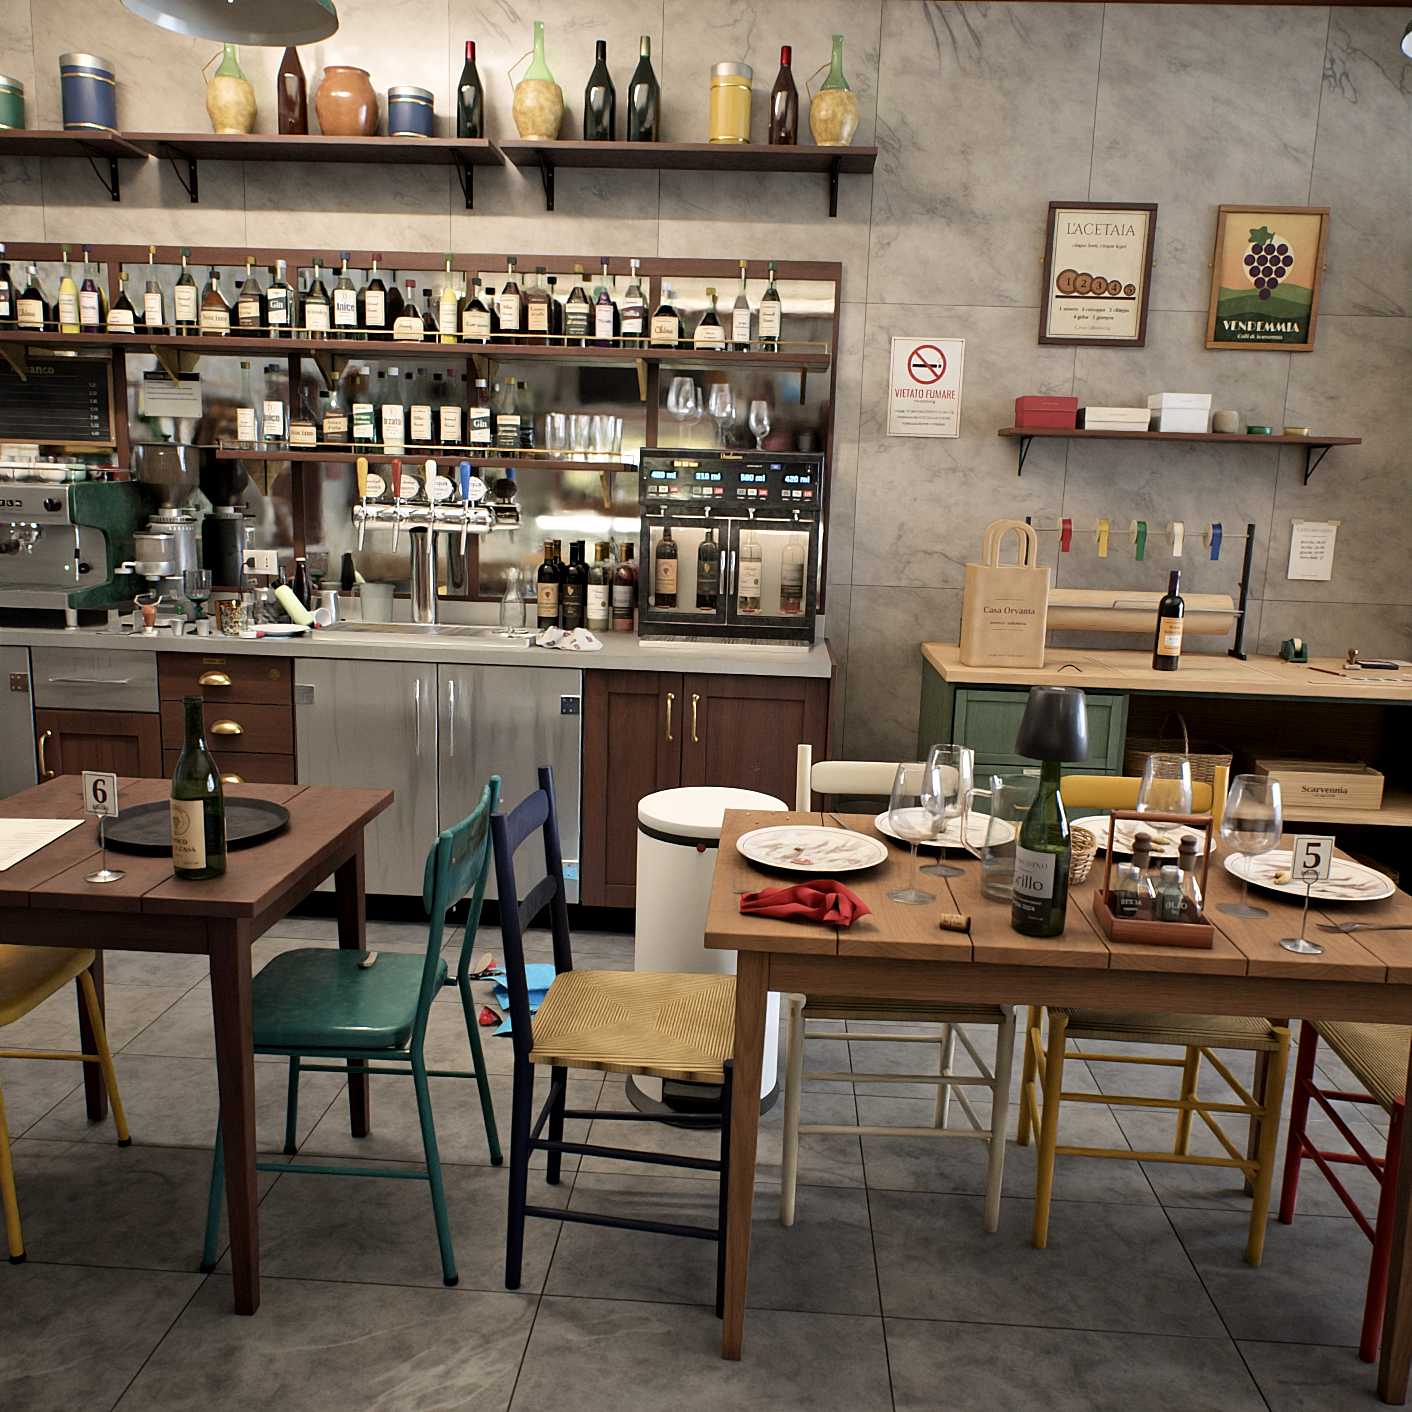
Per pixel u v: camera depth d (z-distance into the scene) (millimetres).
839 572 4273
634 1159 2127
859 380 4153
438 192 4116
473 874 2262
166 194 4165
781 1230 2410
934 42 3951
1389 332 4034
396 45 4040
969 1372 2040
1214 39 3905
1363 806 3805
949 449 4178
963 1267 2313
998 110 3977
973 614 3689
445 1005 3376
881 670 4327
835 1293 2228
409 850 3885
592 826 3838
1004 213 4032
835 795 4417
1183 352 4081
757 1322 2144
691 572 4222
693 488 3910
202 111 4110
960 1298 2224
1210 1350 2111
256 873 2059
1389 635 4211
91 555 4054
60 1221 2364
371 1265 2263
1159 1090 3026
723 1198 2106
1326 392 4079
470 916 2490
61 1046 3068
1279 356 4066
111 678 3835
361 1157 2617
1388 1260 2055
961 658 3797
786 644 3937
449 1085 2936
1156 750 4311
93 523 3921
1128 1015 2339
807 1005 2344
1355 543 4162
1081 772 3684
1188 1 3876
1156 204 3984
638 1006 2327
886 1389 1995
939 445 4177
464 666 3767
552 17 3998
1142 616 4063
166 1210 2410
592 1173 2585
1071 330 4077
